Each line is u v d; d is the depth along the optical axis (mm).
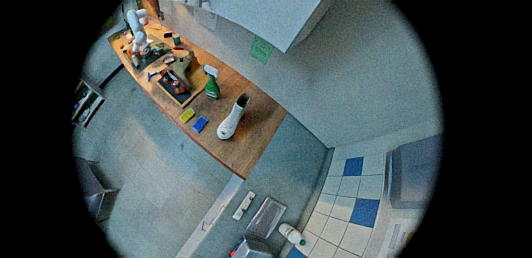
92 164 639
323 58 473
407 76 224
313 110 787
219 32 649
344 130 731
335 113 682
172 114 636
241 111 583
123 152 989
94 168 648
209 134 689
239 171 685
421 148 185
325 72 525
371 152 552
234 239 533
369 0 141
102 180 687
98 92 771
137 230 730
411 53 152
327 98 641
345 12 243
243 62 792
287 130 892
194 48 837
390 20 139
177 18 644
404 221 152
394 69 260
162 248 787
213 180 1387
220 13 268
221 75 842
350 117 623
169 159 1257
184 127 645
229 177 1470
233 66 880
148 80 607
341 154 813
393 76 282
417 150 202
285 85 763
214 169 1435
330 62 466
